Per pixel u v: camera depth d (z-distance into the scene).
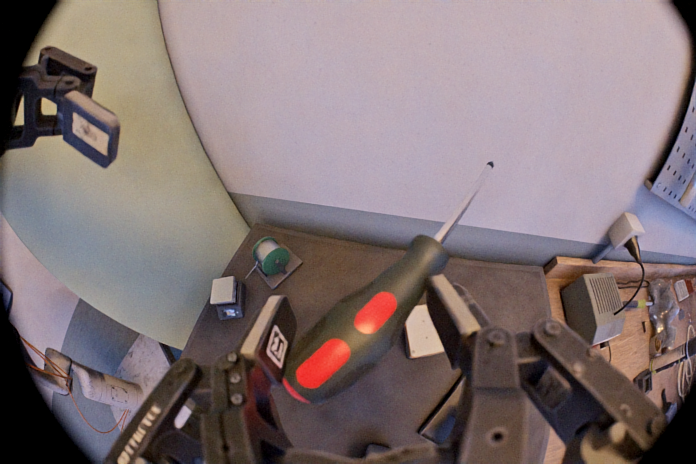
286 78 0.227
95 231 0.135
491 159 0.240
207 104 0.275
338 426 0.185
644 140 0.101
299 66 0.212
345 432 0.178
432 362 0.247
